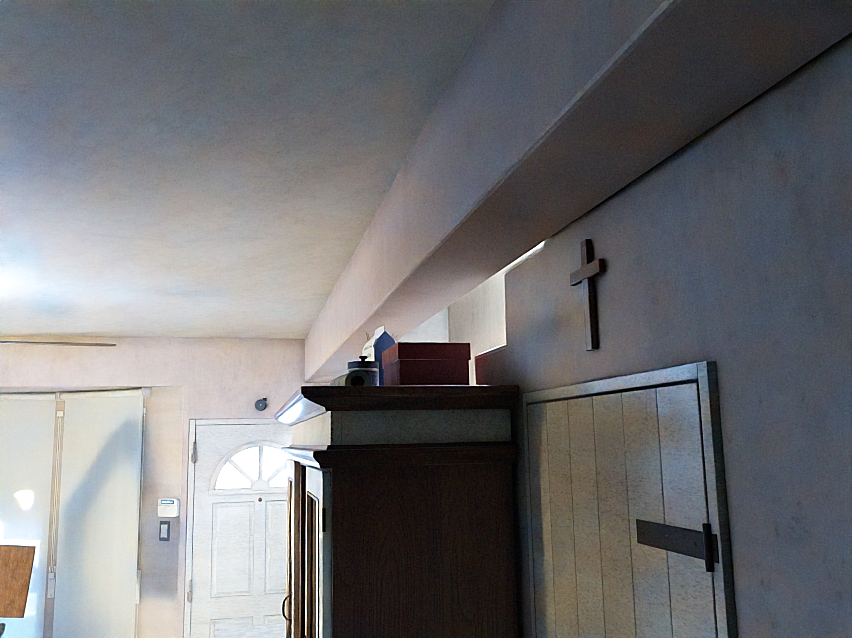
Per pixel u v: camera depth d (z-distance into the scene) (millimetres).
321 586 1601
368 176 2011
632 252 1233
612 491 1261
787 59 815
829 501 809
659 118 960
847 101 793
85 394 5099
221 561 4799
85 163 1875
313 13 1240
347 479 1633
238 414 4962
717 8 714
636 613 1178
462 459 1669
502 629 1660
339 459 1600
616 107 925
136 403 4983
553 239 1553
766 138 917
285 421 2894
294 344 5117
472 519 1682
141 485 4928
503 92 1166
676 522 1073
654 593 1127
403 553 1636
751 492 933
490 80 1230
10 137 1708
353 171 1971
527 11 1070
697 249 1054
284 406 2225
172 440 4886
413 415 1686
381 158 1885
